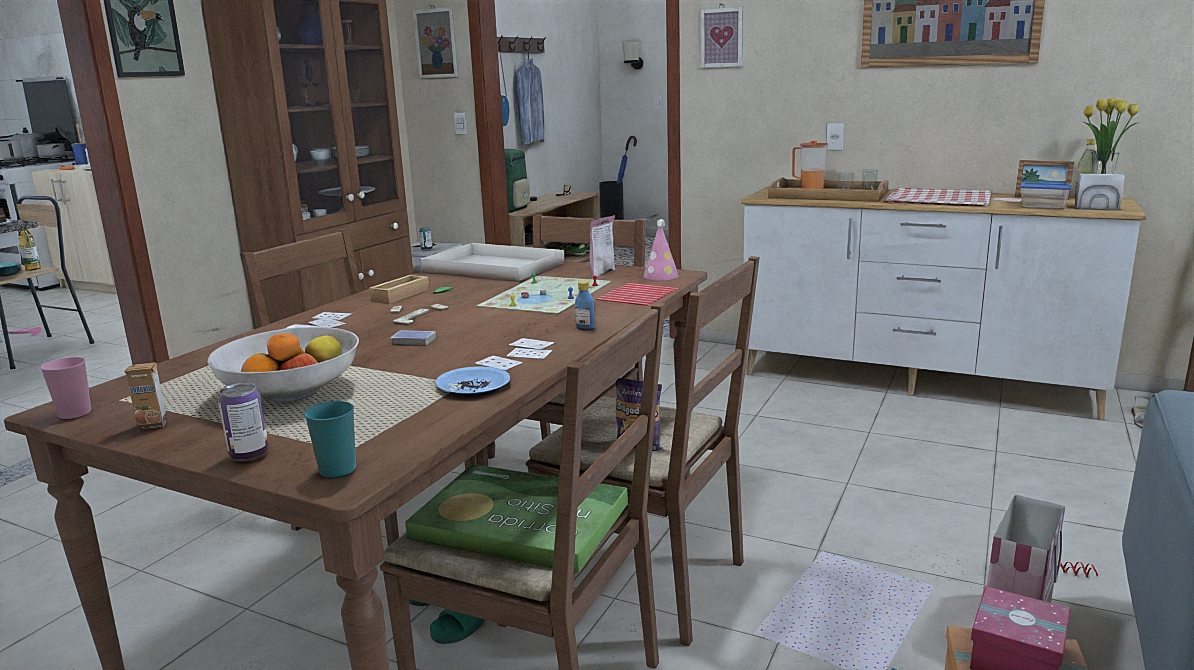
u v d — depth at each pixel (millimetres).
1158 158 3227
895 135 3638
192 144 3560
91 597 1720
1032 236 3111
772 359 4033
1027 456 2951
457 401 1608
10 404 3792
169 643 2112
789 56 3741
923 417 3311
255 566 2445
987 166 3509
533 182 6128
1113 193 3019
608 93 6902
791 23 3697
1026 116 3391
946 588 2227
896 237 3333
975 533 2482
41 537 2638
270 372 1517
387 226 4190
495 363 1812
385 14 4012
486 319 2145
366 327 2113
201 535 2623
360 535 1280
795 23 3689
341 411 1345
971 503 2652
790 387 3673
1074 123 3322
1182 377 3404
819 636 2059
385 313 2234
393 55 4635
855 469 2906
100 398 1688
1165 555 1584
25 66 6210
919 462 2939
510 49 5636
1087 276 3066
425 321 2147
